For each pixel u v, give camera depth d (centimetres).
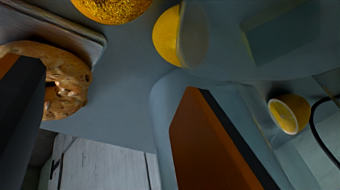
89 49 23.8
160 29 21.9
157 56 28.5
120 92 31.4
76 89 23.7
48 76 21.8
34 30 21.3
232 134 5.9
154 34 22.9
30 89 5.2
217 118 6.4
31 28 21.1
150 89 32.1
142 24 25.2
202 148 6.3
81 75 23.1
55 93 24.6
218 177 5.4
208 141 6.0
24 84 5.1
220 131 5.9
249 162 5.1
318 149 47.7
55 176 140.3
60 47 23.0
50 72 21.4
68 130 34.5
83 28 23.2
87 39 23.0
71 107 25.0
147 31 25.9
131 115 35.1
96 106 32.3
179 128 7.9
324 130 48.0
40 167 189.3
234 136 5.9
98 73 28.5
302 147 50.0
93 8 19.6
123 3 19.5
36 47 20.5
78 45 23.2
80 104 25.4
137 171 82.1
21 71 5.4
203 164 6.1
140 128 37.7
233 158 5.1
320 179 45.7
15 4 20.1
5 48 20.1
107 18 20.5
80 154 125.1
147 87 31.8
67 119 32.9
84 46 23.5
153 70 29.9
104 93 30.9
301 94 40.4
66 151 144.7
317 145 48.0
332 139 46.4
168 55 22.4
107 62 27.7
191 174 6.6
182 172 7.1
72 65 22.2
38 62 6.1
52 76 21.7
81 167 118.7
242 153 5.3
